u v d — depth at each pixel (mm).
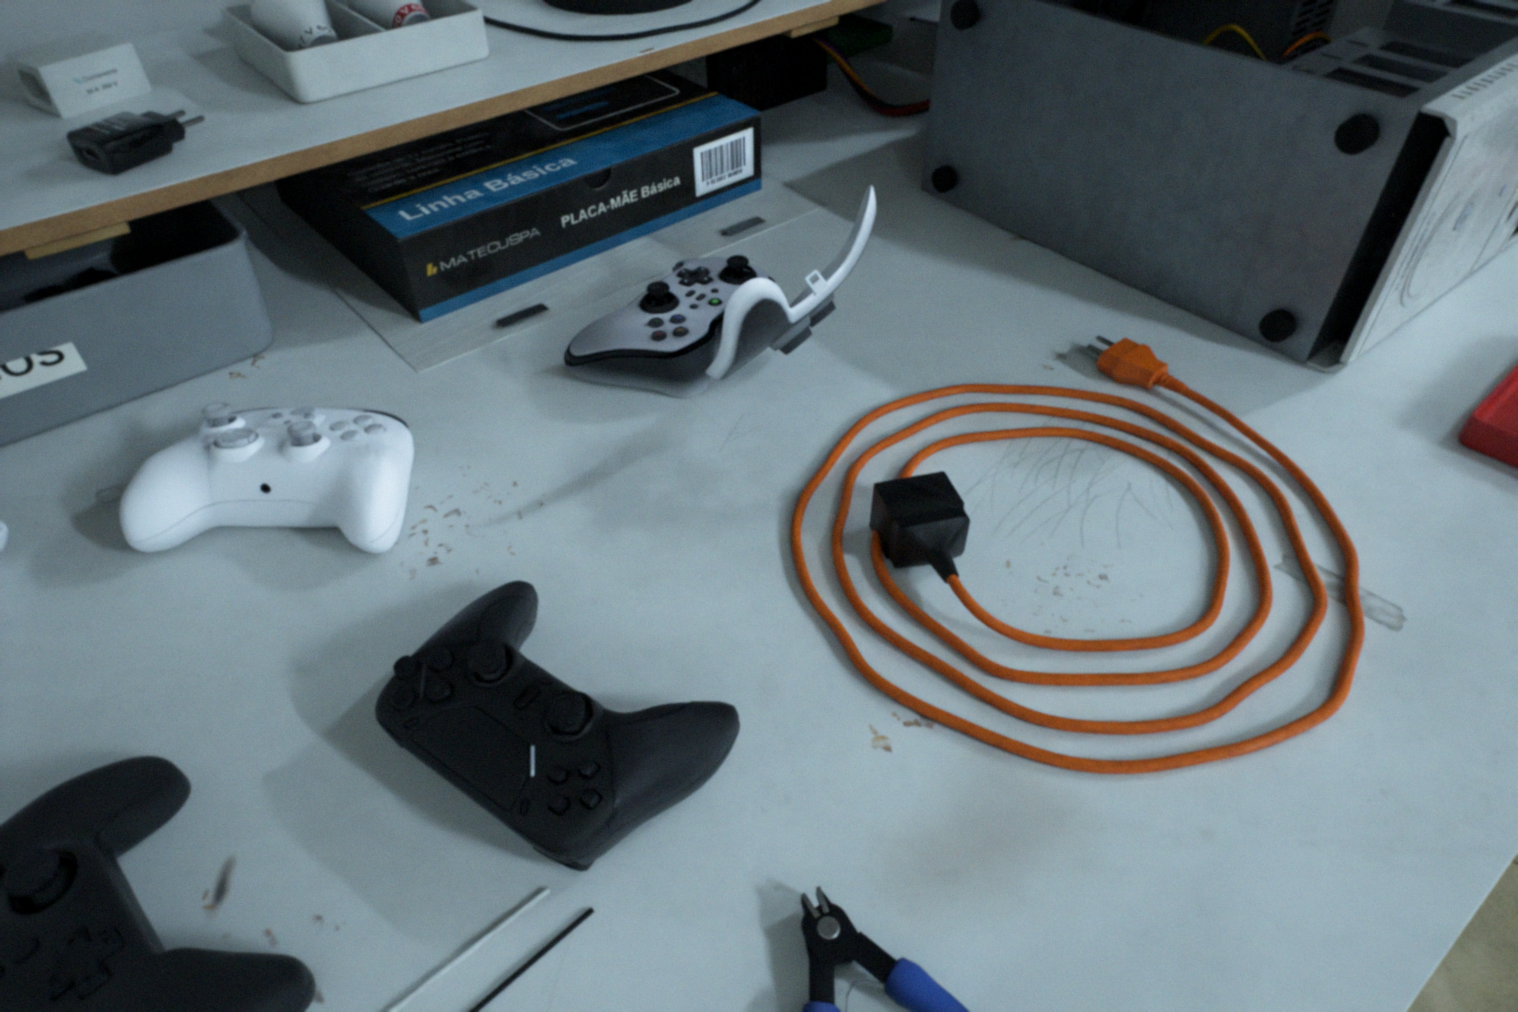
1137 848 441
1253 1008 392
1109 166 759
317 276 823
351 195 766
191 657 529
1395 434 651
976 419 670
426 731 445
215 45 797
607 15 844
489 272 781
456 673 463
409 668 464
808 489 610
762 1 867
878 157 979
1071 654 521
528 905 424
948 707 498
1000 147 830
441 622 544
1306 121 638
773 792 464
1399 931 414
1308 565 558
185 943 418
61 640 539
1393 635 528
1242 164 681
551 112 883
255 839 451
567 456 647
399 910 426
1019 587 557
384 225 730
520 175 790
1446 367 704
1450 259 715
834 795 462
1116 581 559
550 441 659
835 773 471
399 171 797
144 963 371
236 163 634
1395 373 700
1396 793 460
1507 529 585
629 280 810
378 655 528
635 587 561
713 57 1003
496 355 735
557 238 806
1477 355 714
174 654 531
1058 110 772
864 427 662
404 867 440
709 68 1015
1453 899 424
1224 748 471
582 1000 397
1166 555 573
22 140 662
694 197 880
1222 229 712
